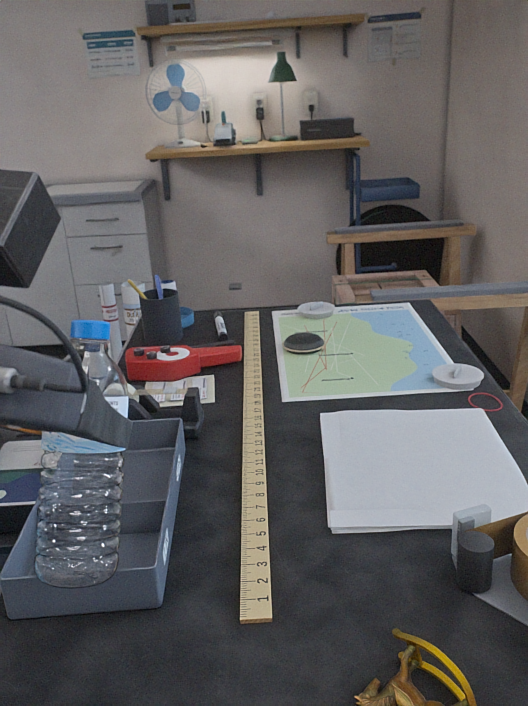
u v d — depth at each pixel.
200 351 1.200
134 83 3.655
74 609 0.656
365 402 1.050
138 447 0.940
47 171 3.823
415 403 1.037
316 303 1.451
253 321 1.420
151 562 0.720
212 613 0.650
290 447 0.934
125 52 3.598
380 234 3.161
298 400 1.069
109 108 3.701
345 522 0.757
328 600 0.658
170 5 3.369
